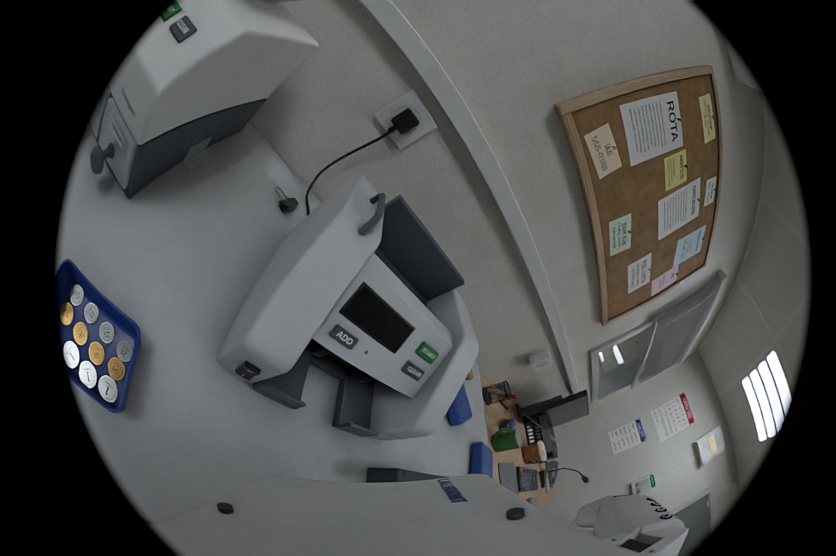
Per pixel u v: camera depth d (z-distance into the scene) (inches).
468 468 21.00
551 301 27.58
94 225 2.89
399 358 11.76
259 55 6.21
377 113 15.01
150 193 6.06
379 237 9.82
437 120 15.84
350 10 9.58
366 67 12.87
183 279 7.39
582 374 45.28
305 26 9.83
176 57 2.59
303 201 17.22
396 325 11.16
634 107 12.90
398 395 13.58
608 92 12.41
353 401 12.90
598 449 56.02
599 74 12.17
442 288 16.84
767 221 13.96
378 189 19.38
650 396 55.69
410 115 14.47
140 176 4.82
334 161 16.78
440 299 17.07
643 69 10.68
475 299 28.16
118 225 4.27
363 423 12.66
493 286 26.88
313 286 7.93
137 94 2.25
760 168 11.33
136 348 3.76
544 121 15.54
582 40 10.49
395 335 11.24
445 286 16.72
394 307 10.99
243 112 10.30
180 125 5.53
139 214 5.44
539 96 14.25
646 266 24.49
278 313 7.11
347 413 12.07
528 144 16.90
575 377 43.83
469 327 15.52
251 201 12.54
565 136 16.18
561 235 22.54
